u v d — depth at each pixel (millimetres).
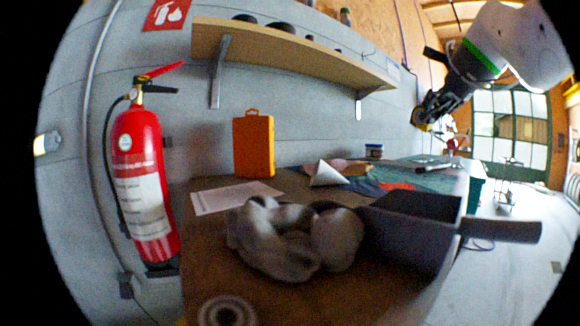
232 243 151
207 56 374
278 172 531
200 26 229
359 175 482
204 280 102
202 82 405
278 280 119
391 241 136
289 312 86
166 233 272
